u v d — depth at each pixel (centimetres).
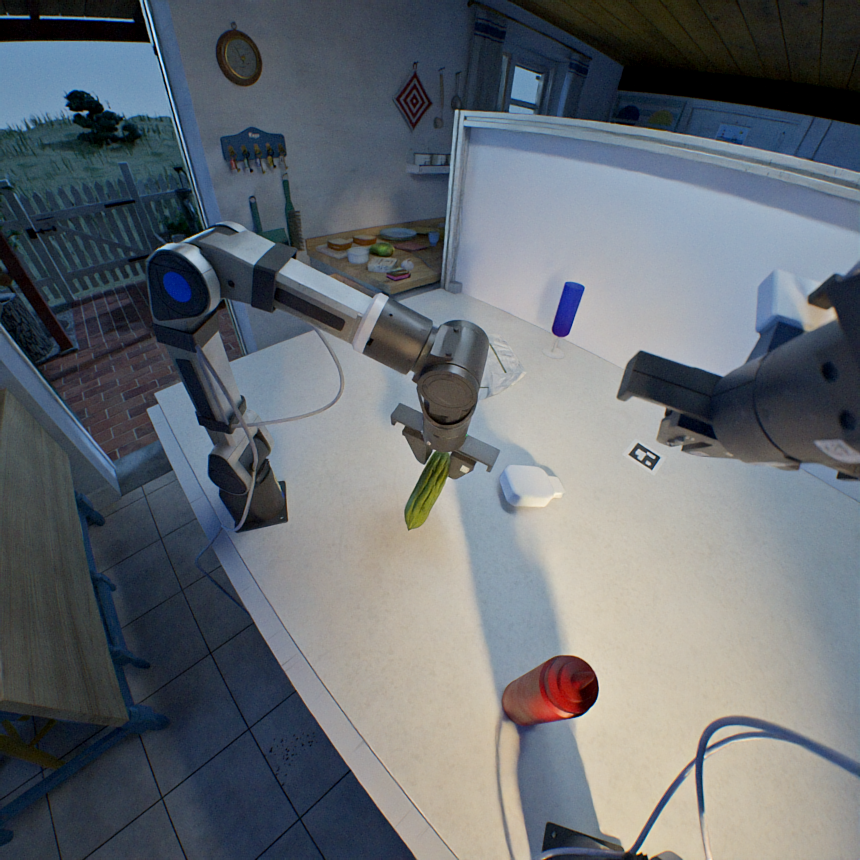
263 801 83.2
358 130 134.7
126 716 67.7
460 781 33.9
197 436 68.2
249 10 87.7
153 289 26.0
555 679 28.0
